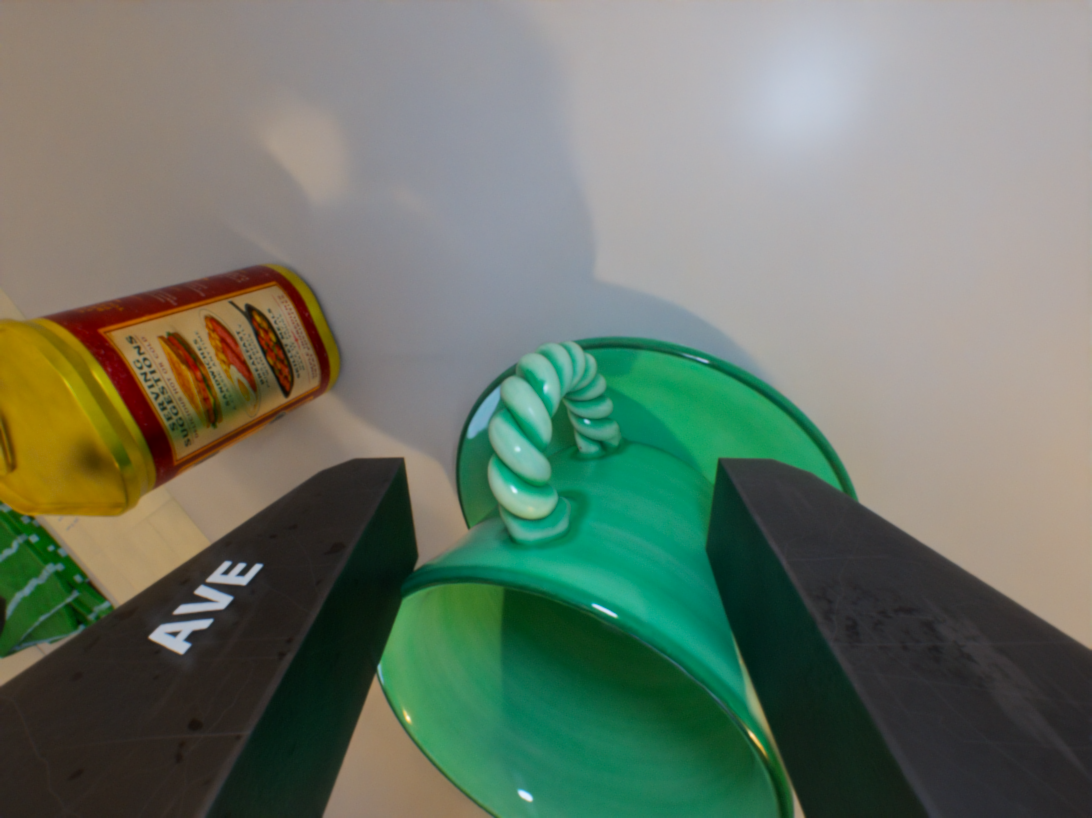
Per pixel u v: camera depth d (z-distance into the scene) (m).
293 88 0.155
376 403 0.199
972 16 0.092
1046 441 0.115
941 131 0.101
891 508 0.136
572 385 0.102
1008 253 0.104
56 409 0.133
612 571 0.084
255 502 0.268
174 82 0.172
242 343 0.158
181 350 0.142
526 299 0.153
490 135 0.137
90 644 0.060
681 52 0.112
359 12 0.137
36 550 0.416
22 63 0.198
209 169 0.182
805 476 0.089
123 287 0.234
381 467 0.096
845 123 0.106
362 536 0.078
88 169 0.209
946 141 0.101
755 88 0.110
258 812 0.050
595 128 0.126
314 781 0.062
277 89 0.157
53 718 0.052
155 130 0.185
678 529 0.104
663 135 0.120
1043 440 0.116
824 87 0.105
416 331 0.175
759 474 0.089
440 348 0.174
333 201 0.166
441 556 0.097
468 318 0.165
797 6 0.101
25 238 0.249
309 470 0.236
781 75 0.107
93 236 0.226
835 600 0.062
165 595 0.067
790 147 0.111
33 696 0.054
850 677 0.053
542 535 0.090
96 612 0.452
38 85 0.199
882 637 0.057
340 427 0.214
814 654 0.060
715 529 0.097
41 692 0.054
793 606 0.065
